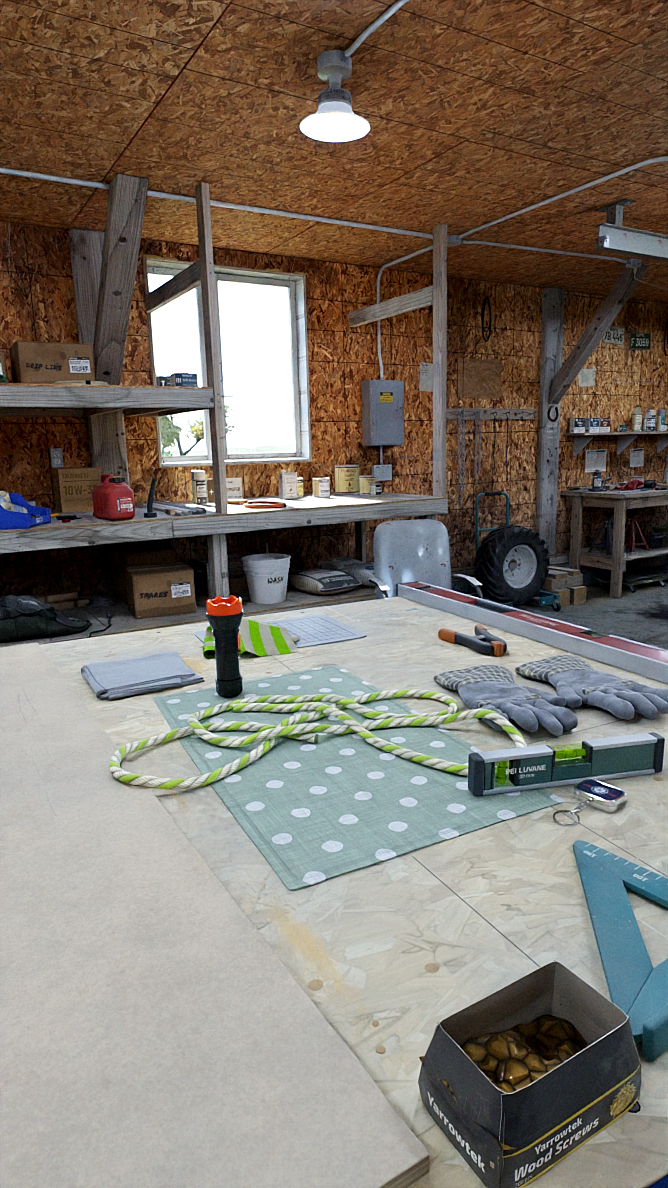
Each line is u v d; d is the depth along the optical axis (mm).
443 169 3293
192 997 480
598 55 2347
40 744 903
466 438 5757
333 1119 391
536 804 743
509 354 5843
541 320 5960
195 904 578
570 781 782
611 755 789
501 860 648
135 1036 449
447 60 2354
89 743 902
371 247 4569
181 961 514
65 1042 446
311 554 5196
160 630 1504
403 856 659
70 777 809
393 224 4101
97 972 505
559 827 701
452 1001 487
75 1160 372
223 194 3544
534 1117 362
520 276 5492
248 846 682
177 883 606
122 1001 478
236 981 493
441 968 517
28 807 743
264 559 4223
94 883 610
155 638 1442
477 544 5683
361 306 5074
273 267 4693
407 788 784
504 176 3401
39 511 3439
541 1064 416
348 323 5043
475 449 5824
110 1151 376
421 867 641
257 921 574
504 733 929
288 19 2105
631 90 2592
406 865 645
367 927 563
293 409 5069
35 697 1077
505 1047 421
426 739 911
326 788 789
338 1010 481
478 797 760
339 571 4398
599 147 3093
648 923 559
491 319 5689
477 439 5817
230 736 938
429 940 547
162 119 2722
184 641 1414
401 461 5469
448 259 4919
